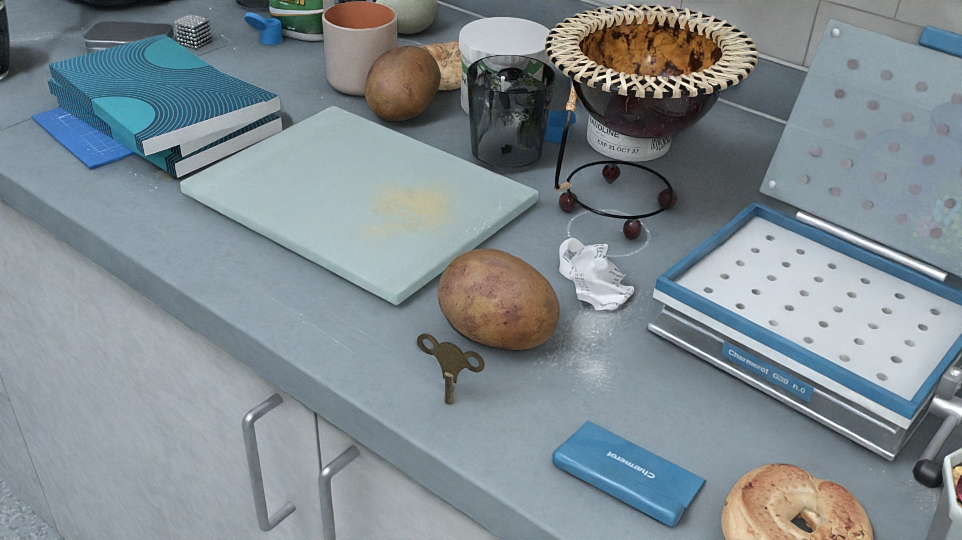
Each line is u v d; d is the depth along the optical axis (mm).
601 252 794
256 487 817
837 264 741
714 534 586
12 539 1629
